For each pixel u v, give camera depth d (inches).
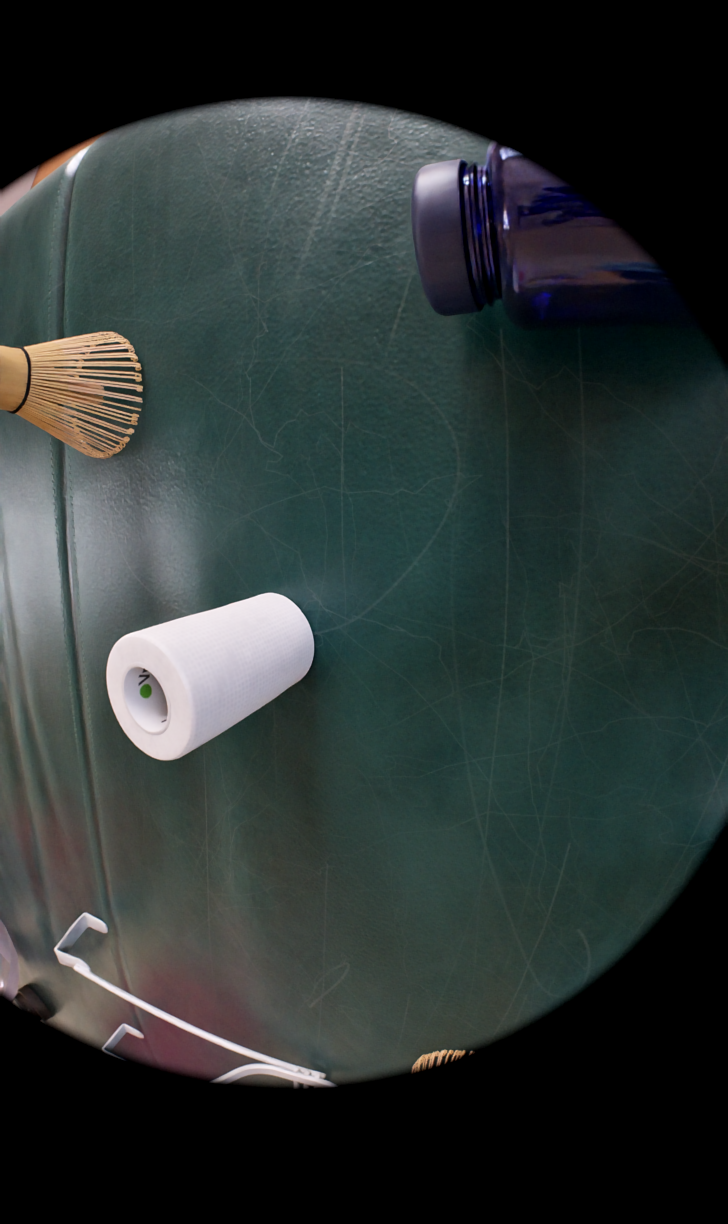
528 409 5.09
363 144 5.35
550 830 5.73
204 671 5.24
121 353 8.24
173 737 5.27
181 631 5.53
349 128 5.38
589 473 4.85
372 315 5.86
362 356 6.06
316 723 7.71
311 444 6.77
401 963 7.56
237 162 6.50
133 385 8.35
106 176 8.30
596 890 5.44
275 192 6.26
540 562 5.34
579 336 4.62
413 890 7.16
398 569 6.36
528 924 6.08
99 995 17.43
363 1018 8.34
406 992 7.60
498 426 5.30
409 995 7.57
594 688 5.16
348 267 5.90
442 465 5.76
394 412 5.97
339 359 6.26
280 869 8.89
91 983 17.52
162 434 8.54
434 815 6.74
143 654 5.31
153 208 7.69
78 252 9.12
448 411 5.58
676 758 4.71
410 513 6.12
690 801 4.64
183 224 7.35
